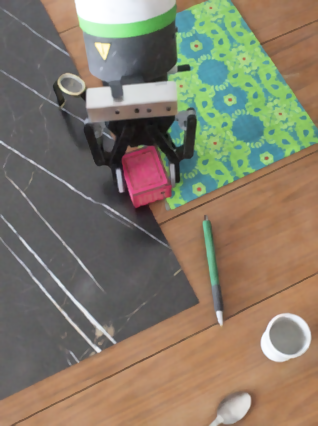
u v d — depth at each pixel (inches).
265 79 33.02
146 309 28.49
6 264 29.46
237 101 32.54
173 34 24.26
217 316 28.11
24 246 29.78
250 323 28.21
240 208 30.35
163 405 26.94
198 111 32.36
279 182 30.83
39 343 28.01
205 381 27.28
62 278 29.14
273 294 28.72
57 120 32.37
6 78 33.43
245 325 28.18
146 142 27.95
